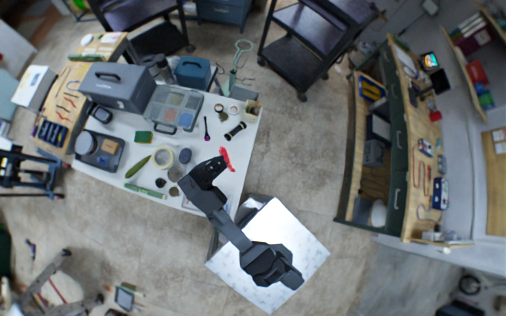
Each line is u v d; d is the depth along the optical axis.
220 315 1.261
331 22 0.800
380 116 1.487
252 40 1.823
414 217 0.753
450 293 1.617
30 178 1.100
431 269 1.647
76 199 1.256
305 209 1.548
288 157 1.613
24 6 1.499
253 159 1.566
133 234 1.303
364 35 1.762
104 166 0.716
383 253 1.576
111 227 1.278
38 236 1.065
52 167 1.112
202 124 0.823
